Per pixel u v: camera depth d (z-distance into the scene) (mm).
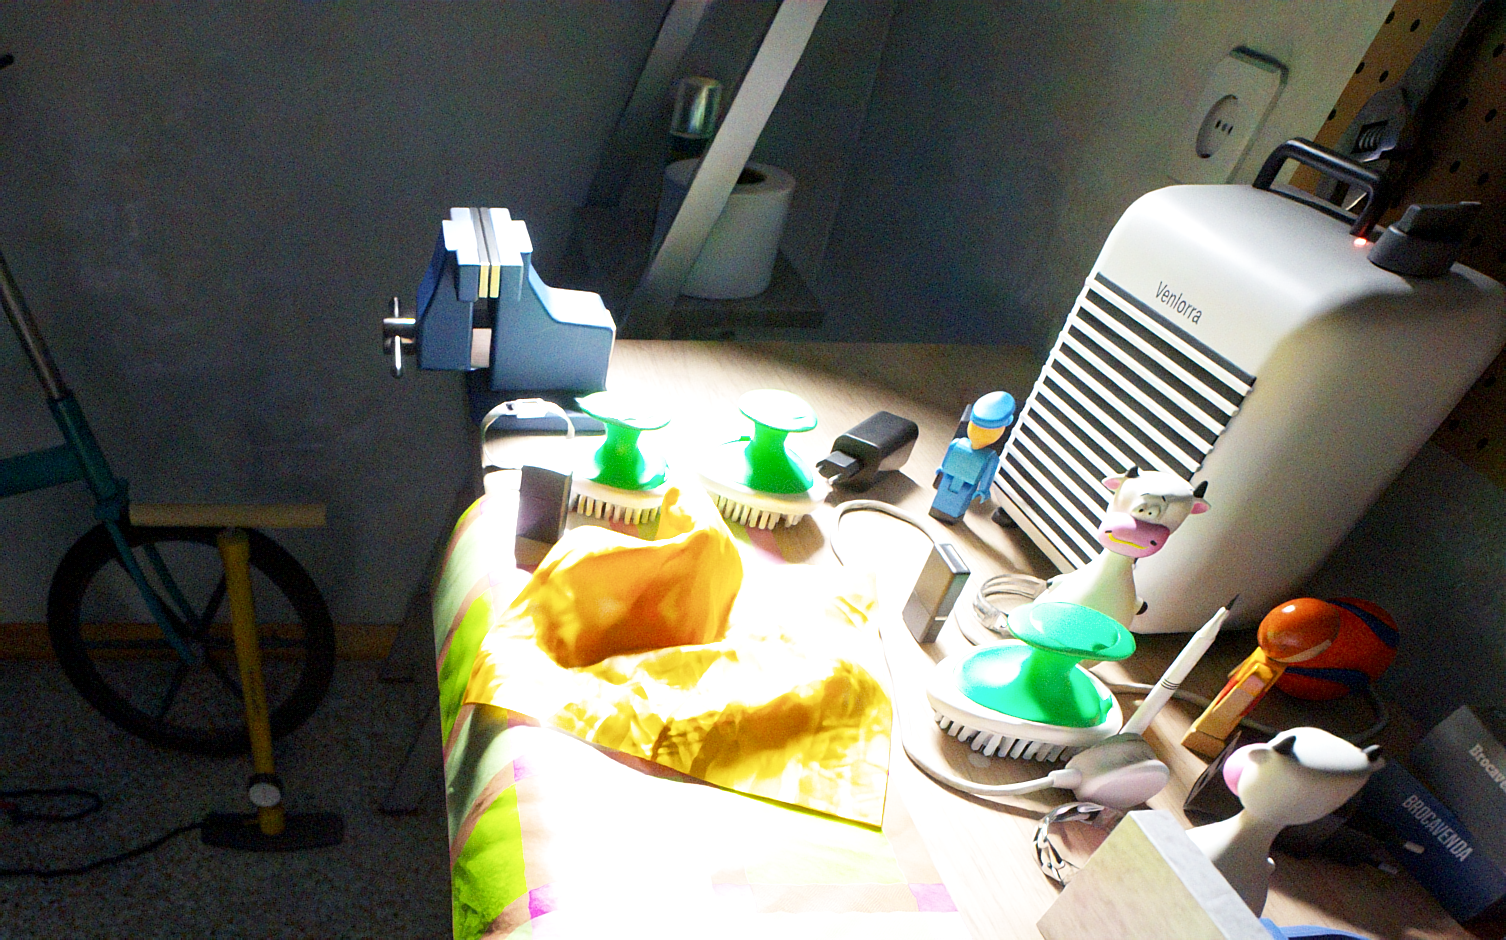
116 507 1463
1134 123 893
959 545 760
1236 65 776
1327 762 411
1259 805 432
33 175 1421
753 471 756
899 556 748
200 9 1286
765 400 742
